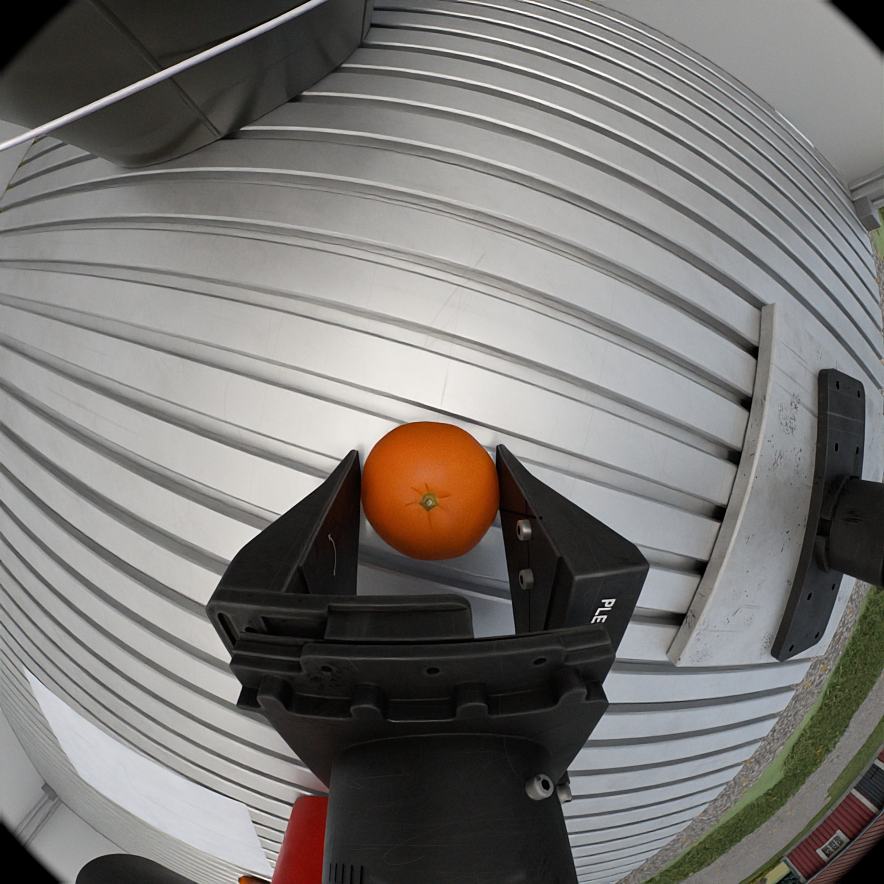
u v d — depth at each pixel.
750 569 0.163
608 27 0.152
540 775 0.057
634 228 0.171
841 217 0.178
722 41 0.122
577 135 0.158
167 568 0.159
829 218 0.174
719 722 0.188
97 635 0.158
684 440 0.183
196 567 0.160
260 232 0.164
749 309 0.170
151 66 0.060
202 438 0.157
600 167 0.167
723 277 0.173
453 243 0.159
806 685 1.067
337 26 0.108
